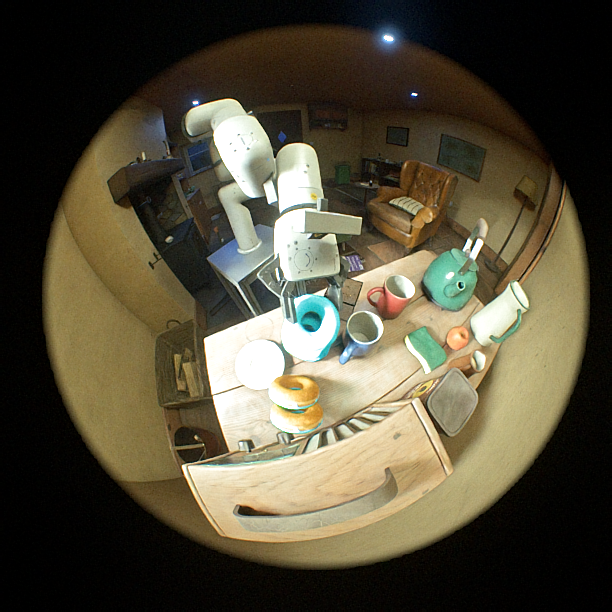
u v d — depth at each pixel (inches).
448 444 6.72
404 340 14.52
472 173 52.22
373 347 11.76
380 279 19.69
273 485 3.41
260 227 32.99
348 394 11.92
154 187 37.06
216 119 6.35
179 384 31.11
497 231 55.65
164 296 32.06
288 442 7.97
